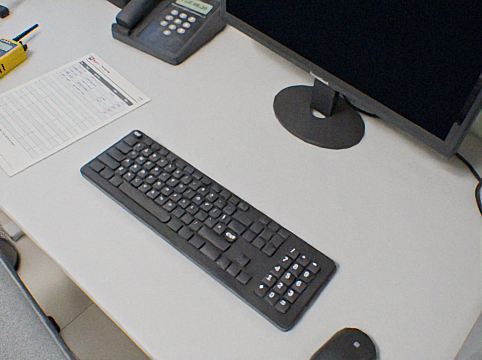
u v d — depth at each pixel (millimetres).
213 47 1045
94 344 1342
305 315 656
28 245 1537
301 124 884
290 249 698
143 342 624
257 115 911
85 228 733
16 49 961
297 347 627
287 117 896
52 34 1054
